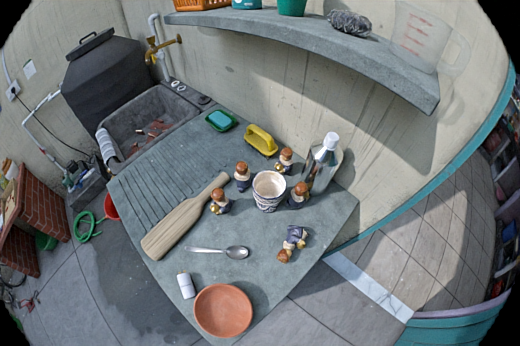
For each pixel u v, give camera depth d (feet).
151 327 2.809
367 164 1.474
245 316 1.194
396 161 1.214
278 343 2.742
